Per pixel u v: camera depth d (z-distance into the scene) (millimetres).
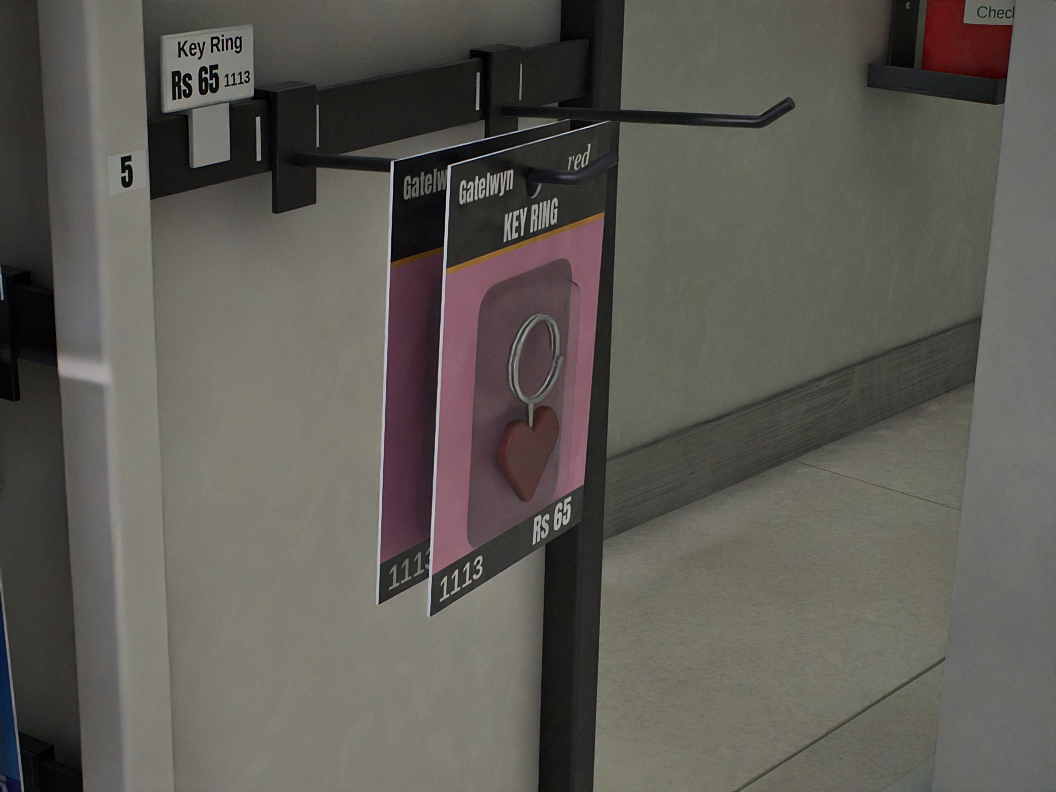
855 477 1940
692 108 1717
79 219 567
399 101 692
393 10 704
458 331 573
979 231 2205
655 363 1767
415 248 578
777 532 1790
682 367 1802
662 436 1804
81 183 563
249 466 680
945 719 1193
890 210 2035
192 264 632
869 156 1975
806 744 1391
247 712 708
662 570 1695
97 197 561
